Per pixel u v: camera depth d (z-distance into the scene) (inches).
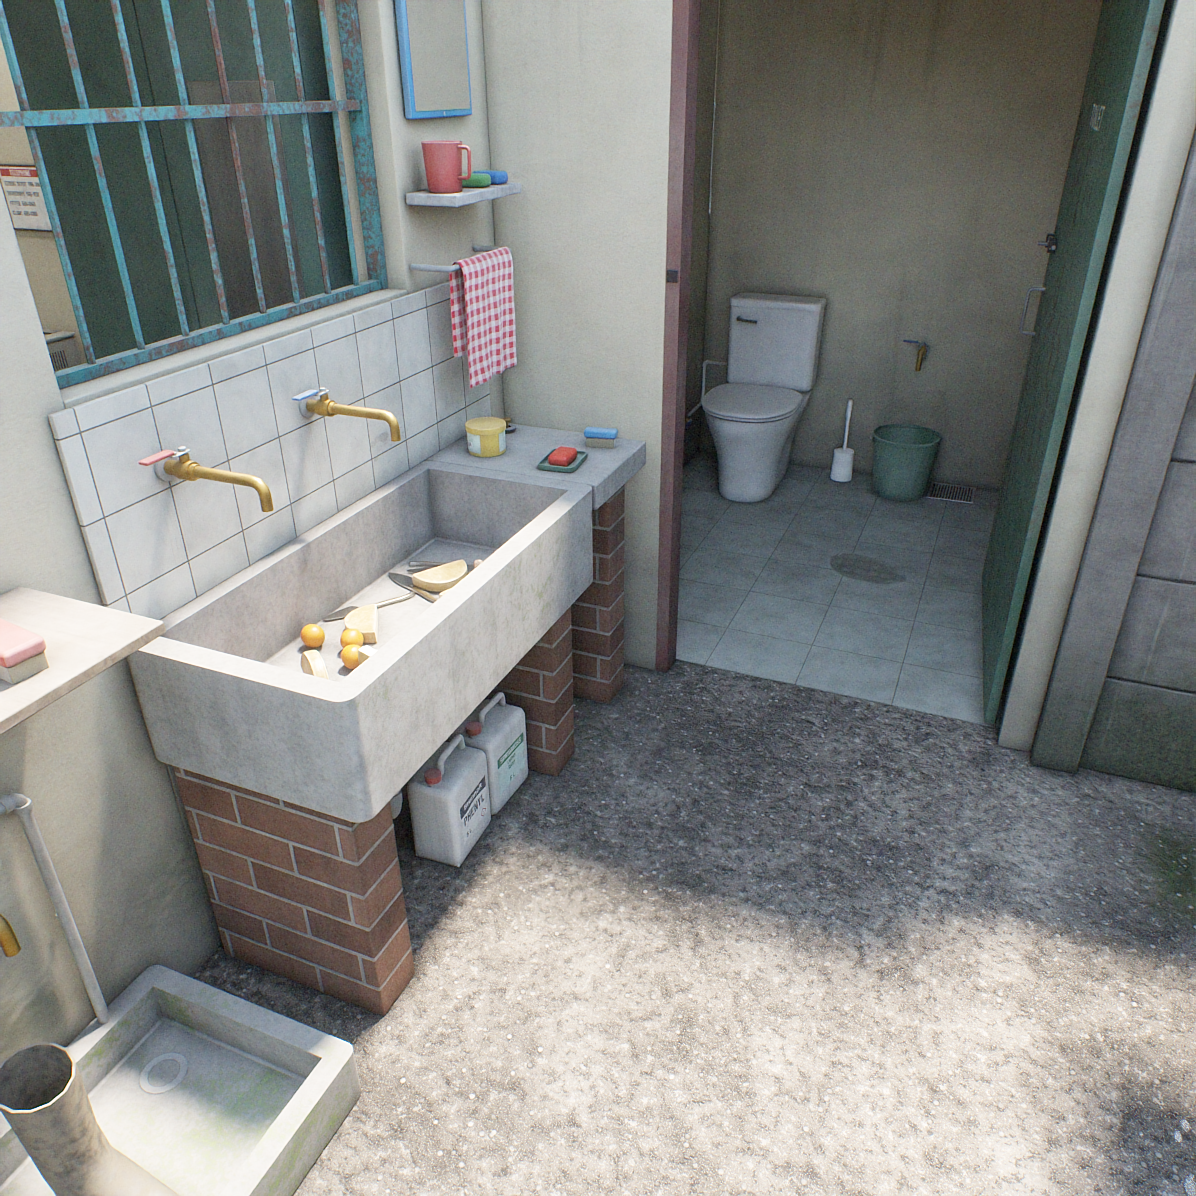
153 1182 61.21
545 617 87.10
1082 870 91.40
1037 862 92.38
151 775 72.95
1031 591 103.07
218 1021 72.73
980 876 90.83
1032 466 103.33
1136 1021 76.76
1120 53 87.52
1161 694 97.73
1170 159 78.46
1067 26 141.06
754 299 170.05
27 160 128.53
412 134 88.17
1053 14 141.07
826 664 123.63
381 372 89.32
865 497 172.75
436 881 90.86
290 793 66.88
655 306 101.24
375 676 63.09
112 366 65.84
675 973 81.27
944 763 105.83
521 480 93.86
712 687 119.46
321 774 64.51
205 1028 74.15
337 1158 67.53
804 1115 70.04
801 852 93.85
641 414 107.51
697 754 107.62
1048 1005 78.15
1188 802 99.81
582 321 105.28
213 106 69.68
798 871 91.60
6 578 58.89
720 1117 69.96
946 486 176.86
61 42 94.61
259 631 78.00
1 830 61.81
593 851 94.22
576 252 102.00
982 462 173.88
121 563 65.83
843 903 88.00
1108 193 83.11
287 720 63.33
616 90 93.05
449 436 102.65
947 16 146.21
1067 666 98.72
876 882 90.26
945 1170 66.43
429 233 93.55
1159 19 76.65
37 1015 67.19
